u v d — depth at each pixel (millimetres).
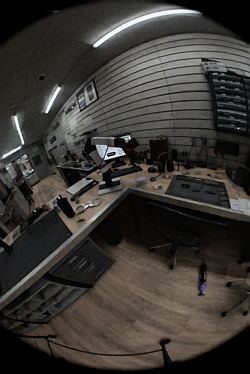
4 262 231
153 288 614
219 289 318
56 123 2242
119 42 318
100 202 719
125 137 1190
